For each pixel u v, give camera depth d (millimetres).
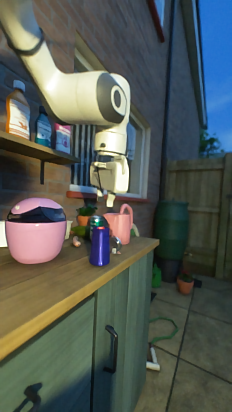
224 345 1288
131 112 1883
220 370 1090
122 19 1434
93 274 442
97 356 484
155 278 2082
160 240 2288
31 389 289
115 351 496
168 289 2082
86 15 1067
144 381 925
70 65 982
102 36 1218
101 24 1202
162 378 1021
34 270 448
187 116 4642
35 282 385
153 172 2436
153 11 1945
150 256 858
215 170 2480
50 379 337
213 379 1031
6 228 467
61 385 365
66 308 332
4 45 685
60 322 351
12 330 245
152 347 1204
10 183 740
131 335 706
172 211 2207
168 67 2631
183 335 1371
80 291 365
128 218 765
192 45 3963
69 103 335
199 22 3702
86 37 1081
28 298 324
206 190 2545
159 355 1174
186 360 1148
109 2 1260
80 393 426
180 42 3314
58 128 816
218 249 2416
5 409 262
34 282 385
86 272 452
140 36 1756
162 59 2430
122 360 642
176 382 1003
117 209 1590
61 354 358
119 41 1416
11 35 256
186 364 1119
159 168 2684
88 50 1138
